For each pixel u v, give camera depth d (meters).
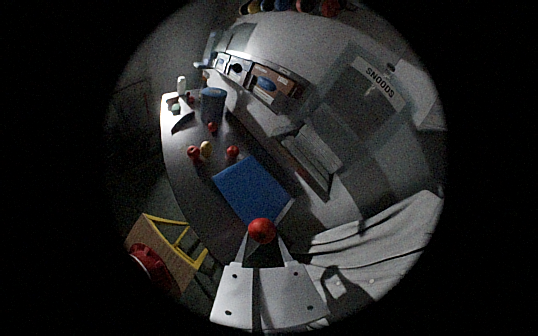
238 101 0.546
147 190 0.488
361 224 0.241
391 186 0.205
